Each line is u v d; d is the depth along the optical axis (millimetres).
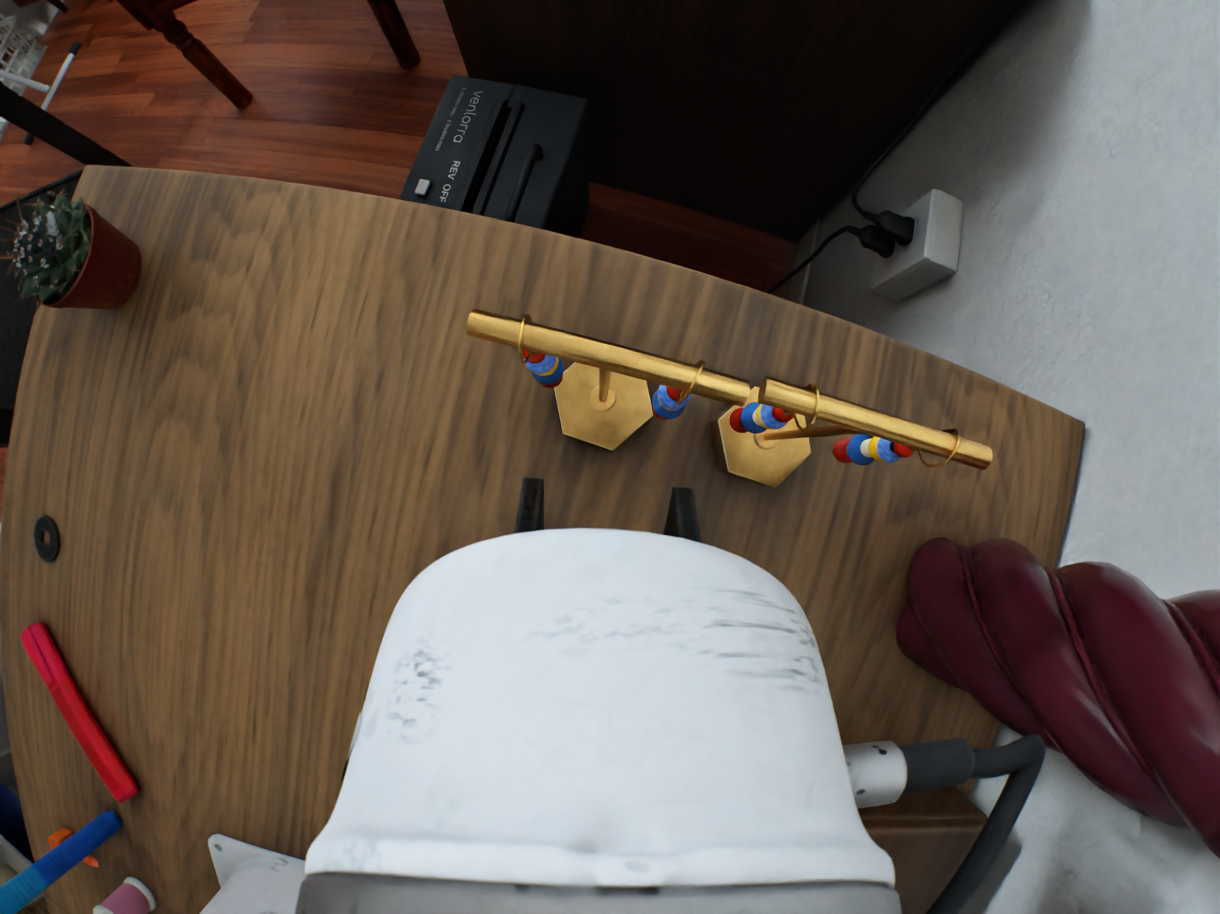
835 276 767
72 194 776
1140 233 216
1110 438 230
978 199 406
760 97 604
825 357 245
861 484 245
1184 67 163
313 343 242
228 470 241
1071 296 277
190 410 241
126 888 227
